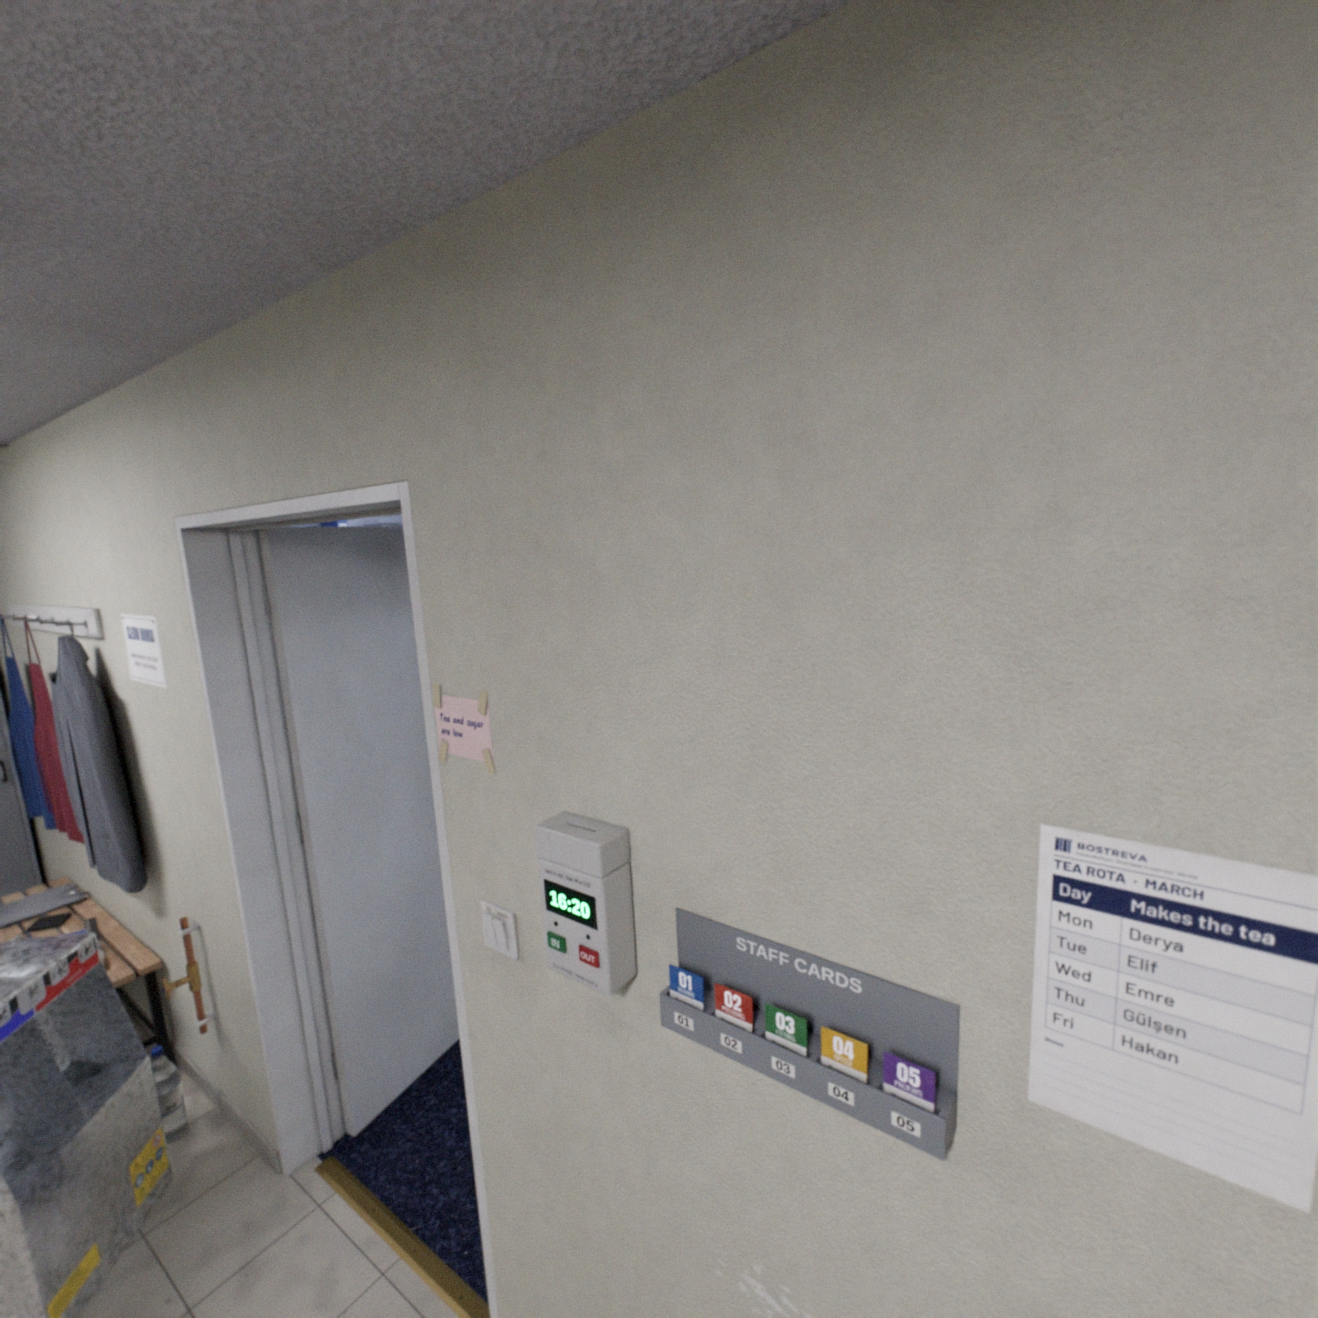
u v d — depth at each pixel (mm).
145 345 1516
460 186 917
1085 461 581
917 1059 764
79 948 1899
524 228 907
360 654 2169
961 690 673
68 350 1522
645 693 917
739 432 770
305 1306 1733
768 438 750
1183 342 530
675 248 779
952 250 613
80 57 648
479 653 1114
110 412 1913
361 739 2184
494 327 970
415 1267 1810
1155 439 550
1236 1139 597
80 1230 1758
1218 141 499
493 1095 1313
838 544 723
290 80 695
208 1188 2072
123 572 2069
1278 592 522
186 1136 2262
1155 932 608
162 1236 1933
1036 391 593
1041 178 566
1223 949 580
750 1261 977
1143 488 560
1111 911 626
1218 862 572
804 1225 907
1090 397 571
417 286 1054
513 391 969
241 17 610
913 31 602
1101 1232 680
